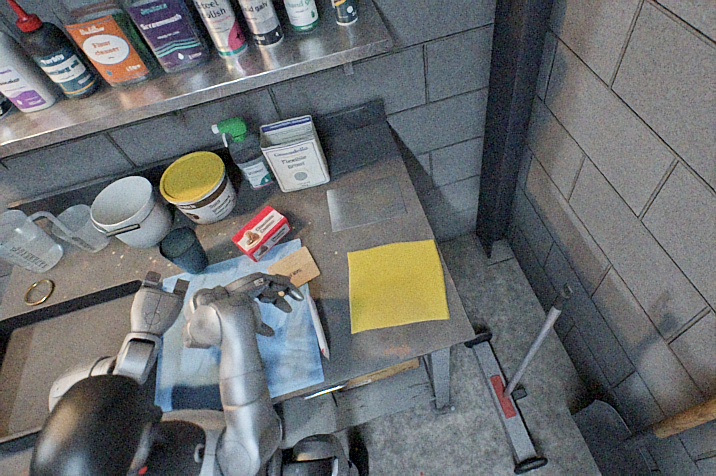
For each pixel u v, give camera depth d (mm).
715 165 750
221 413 684
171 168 1145
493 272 1918
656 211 933
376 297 968
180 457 604
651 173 914
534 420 1540
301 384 872
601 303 1287
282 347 926
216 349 943
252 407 609
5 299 1103
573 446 1476
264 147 1095
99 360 793
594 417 1394
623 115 949
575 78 1088
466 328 899
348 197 1160
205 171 1124
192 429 637
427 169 1599
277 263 1055
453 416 1583
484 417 1567
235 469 598
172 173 1136
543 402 1571
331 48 865
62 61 810
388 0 1060
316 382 870
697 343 924
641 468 1232
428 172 1614
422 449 1531
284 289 877
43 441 473
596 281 1279
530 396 1589
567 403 1559
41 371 964
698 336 915
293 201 1180
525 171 1560
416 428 1575
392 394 1458
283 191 1196
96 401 499
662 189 896
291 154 1083
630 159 969
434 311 928
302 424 1437
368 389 1478
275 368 899
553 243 1500
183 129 1185
